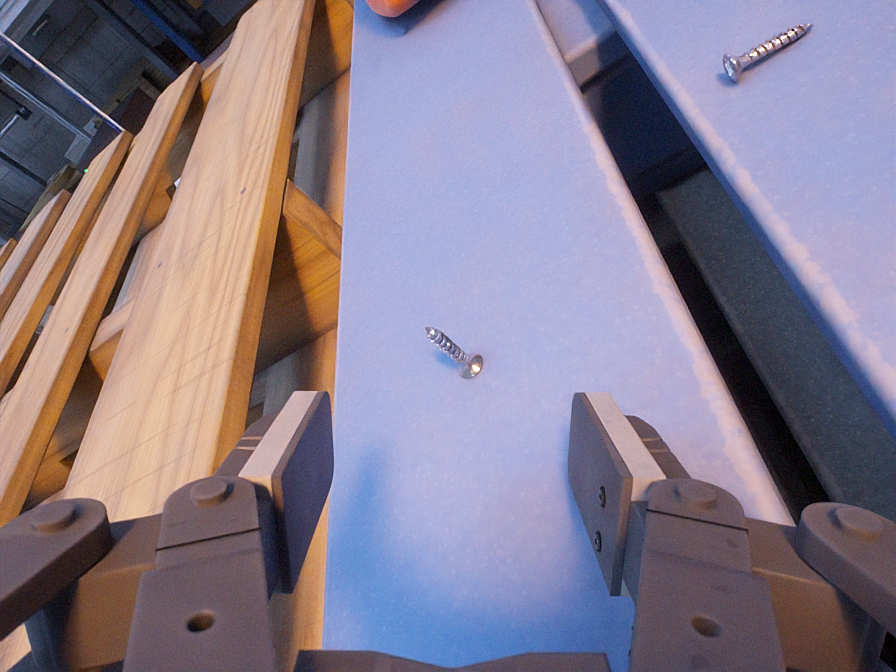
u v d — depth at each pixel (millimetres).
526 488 154
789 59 176
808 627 74
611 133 332
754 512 120
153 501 266
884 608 65
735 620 53
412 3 363
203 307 348
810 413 255
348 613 168
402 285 236
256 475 89
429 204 256
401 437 192
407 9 371
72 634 75
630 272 171
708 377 141
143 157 687
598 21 292
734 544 72
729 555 70
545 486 151
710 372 142
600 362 161
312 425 109
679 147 343
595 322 169
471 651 140
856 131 150
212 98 628
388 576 166
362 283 255
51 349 499
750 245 315
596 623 127
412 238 250
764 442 530
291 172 920
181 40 2869
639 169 352
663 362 149
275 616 361
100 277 529
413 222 256
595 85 310
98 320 508
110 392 367
